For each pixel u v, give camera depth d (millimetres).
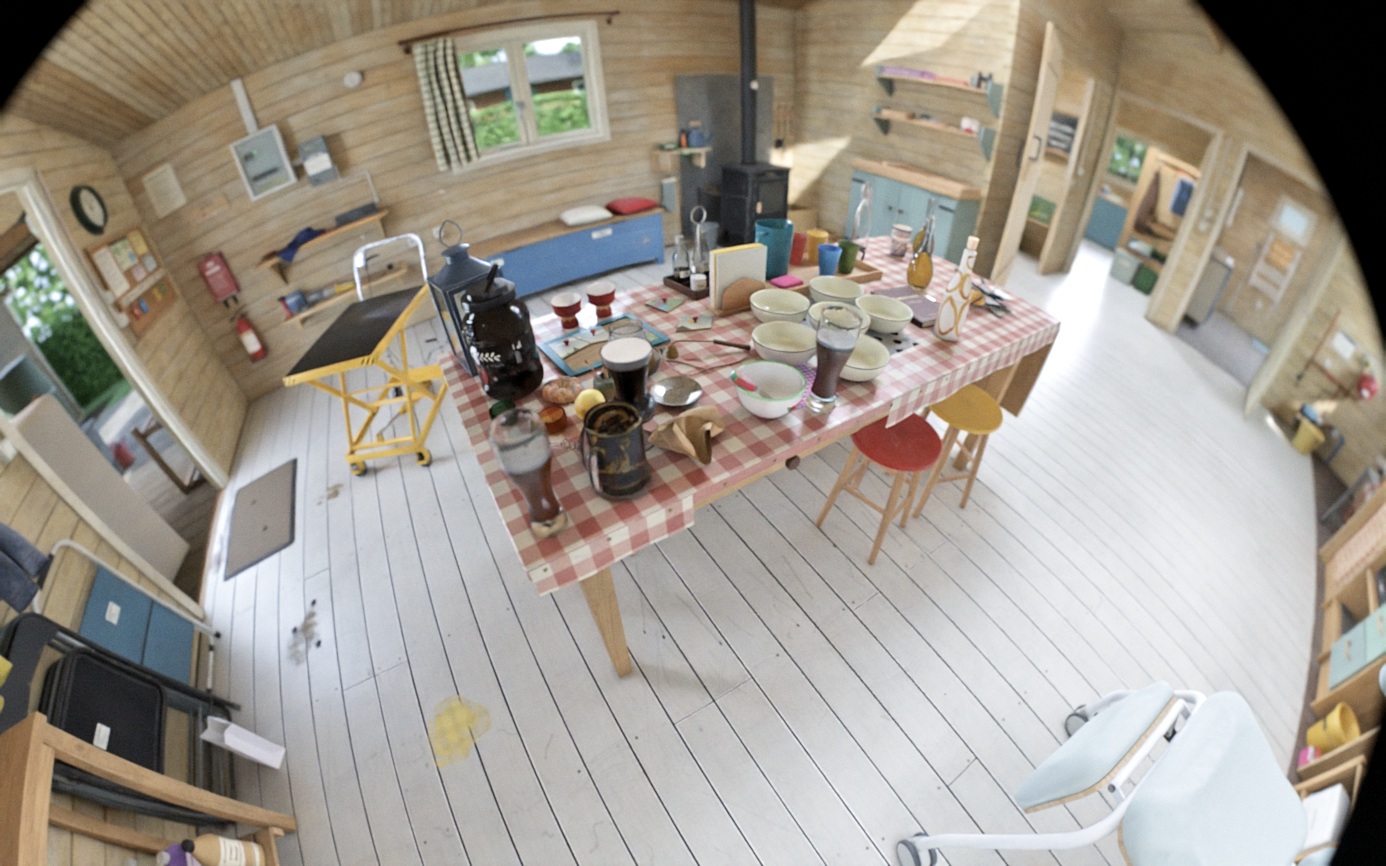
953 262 2651
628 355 715
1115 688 1092
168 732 1118
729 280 1144
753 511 1723
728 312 1194
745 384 841
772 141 3375
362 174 2264
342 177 2210
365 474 2069
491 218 2908
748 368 897
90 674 789
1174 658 1091
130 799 740
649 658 1389
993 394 1462
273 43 1311
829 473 1817
